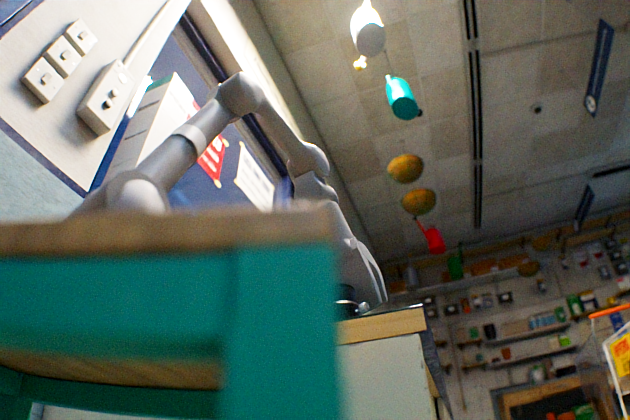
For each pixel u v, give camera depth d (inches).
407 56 114.89
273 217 4.60
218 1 72.20
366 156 154.26
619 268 167.01
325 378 3.42
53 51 27.90
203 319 3.87
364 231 198.55
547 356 167.26
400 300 213.71
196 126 16.88
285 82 111.80
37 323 3.77
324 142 146.82
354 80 122.70
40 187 26.02
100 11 35.89
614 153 153.65
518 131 143.15
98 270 4.23
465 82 123.48
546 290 185.33
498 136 145.67
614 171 160.13
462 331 186.31
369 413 14.90
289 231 4.47
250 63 83.52
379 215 190.47
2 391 11.41
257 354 3.58
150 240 4.42
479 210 184.02
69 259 4.33
